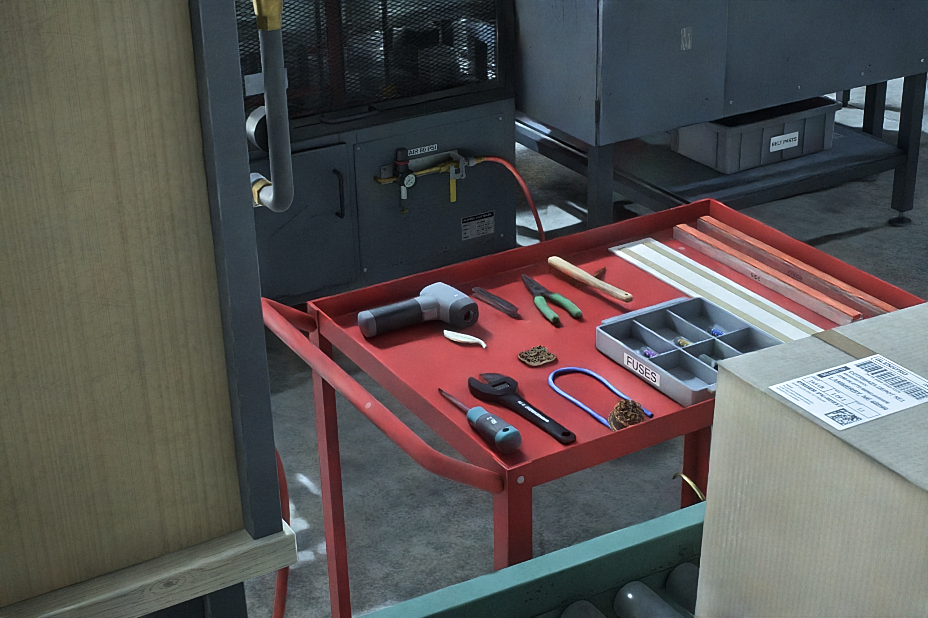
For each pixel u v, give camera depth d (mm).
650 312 2113
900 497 1314
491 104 4055
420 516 3222
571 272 2272
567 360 2057
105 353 1425
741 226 2449
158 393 1471
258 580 3022
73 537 1481
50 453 1434
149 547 1532
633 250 2391
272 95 1403
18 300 1359
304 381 3803
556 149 4658
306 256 3907
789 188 4333
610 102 3840
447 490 3315
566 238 2375
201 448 1521
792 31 4101
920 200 4839
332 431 2279
